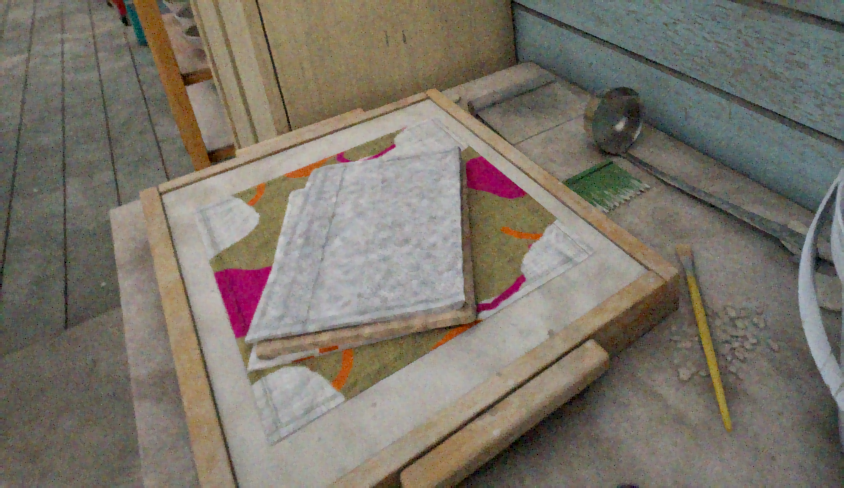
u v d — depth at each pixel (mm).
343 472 384
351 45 877
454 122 775
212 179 687
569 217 595
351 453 394
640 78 817
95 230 1858
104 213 1933
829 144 610
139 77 2880
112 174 2135
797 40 605
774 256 590
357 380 442
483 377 440
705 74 719
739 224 634
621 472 414
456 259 512
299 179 676
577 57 923
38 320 1542
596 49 878
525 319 485
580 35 902
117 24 3595
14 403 1330
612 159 753
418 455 389
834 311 527
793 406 451
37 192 2058
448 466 382
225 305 514
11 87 2853
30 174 2162
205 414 420
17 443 1246
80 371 1396
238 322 496
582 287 513
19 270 1714
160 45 1498
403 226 560
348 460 390
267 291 503
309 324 462
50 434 1260
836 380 364
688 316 530
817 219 414
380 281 499
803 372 476
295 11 814
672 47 751
